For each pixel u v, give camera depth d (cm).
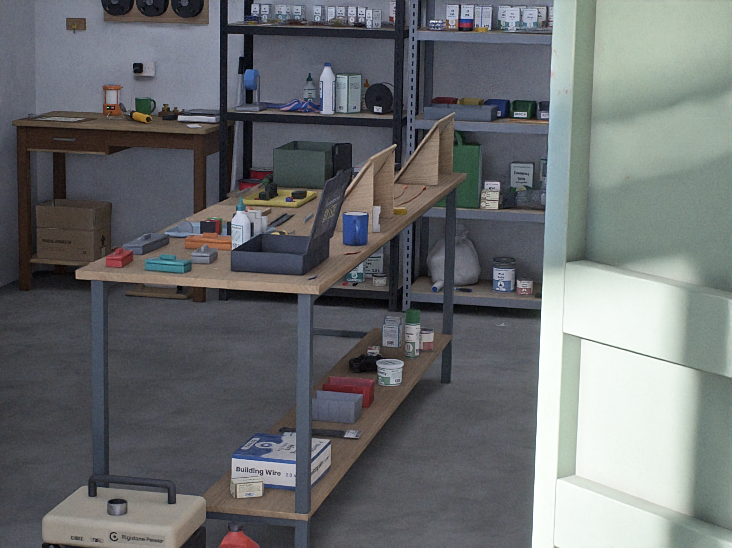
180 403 663.3
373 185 542.7
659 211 206.4
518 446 615.8
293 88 870.9
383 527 528.1
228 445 609.9
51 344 754.0
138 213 901.0
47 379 694.9
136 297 855.1
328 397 577.6
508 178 855.1
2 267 874.0
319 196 620.5
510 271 832.2
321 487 500.4
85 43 890.8
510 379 709.7
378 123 819.3
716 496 203.6
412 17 806.5
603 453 218.0
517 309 845.1
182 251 507.2
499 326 807.0
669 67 202.9
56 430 624.0
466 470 586.6
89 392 676.5
